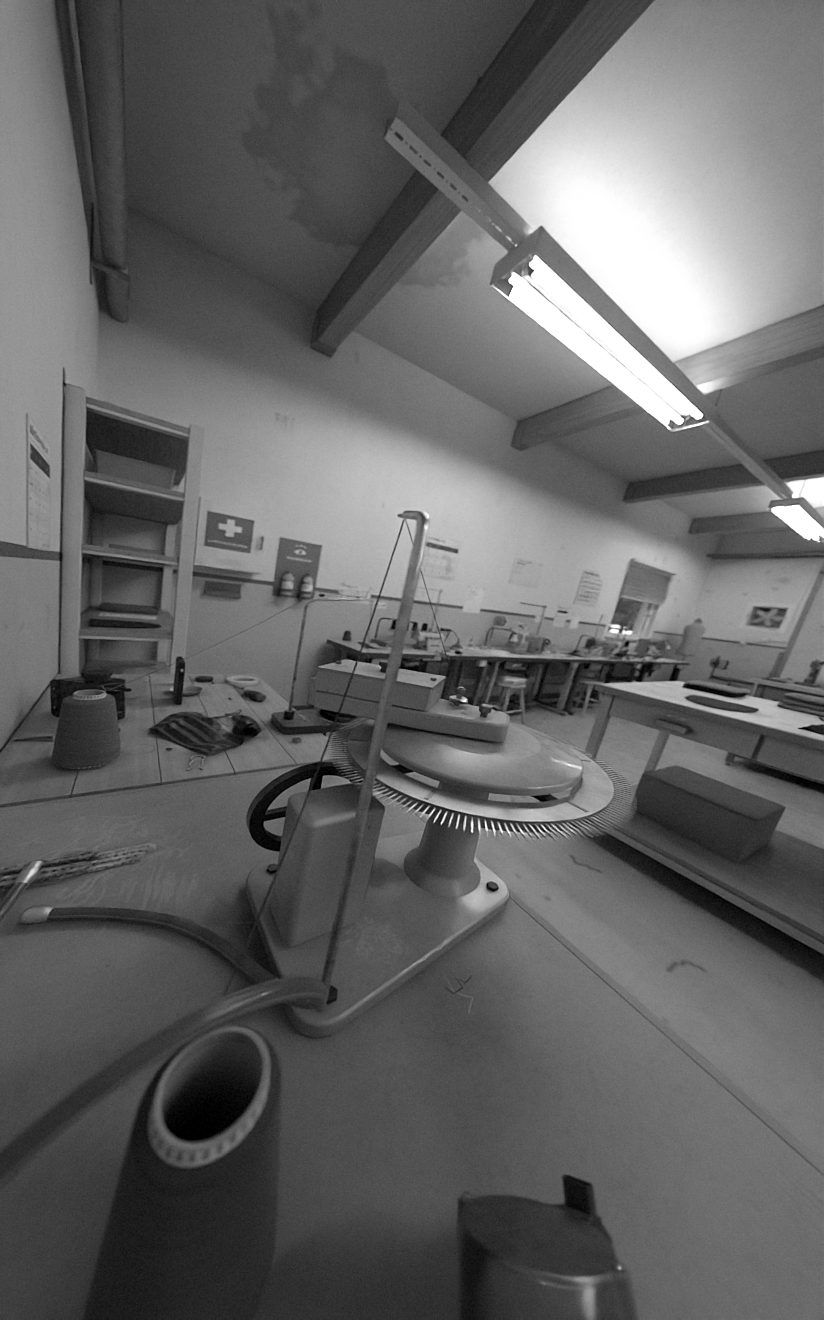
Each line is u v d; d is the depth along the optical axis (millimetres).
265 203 1615
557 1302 153
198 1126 211
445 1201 233
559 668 4547
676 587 5505
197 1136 215
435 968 382
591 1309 153
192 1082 194
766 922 1204
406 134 1086
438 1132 263
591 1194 212
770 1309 210
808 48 1018
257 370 2136
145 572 2136
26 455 791
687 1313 205
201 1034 186
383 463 2675
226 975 350
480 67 1130
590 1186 214
